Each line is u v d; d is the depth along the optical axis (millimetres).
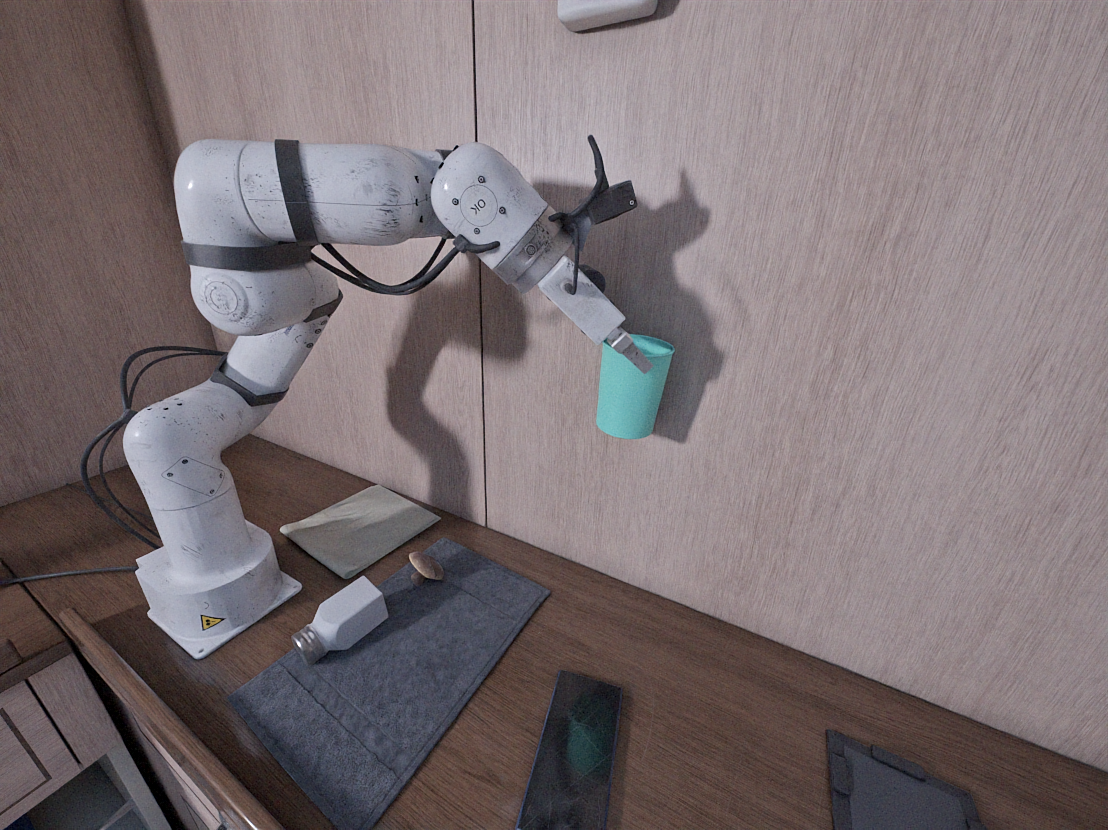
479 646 506
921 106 325
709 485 507
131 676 429
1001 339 345
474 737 417
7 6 643
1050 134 300
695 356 467
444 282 602
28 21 663
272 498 783
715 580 545
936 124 325
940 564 418
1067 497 357
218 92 702
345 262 425
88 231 766
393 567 628
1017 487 371
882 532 433
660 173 426
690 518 534
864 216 362
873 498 427
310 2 560
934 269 351
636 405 439
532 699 453
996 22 296
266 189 340
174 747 379
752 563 513
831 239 378
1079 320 322
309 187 339
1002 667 420
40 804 773
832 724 438
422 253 604
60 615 496
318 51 579
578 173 465
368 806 361
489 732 422
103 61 739
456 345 629
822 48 341
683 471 518
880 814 364
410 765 390
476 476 699
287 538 682
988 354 352
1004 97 304
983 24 299
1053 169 304
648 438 526
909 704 459
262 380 539
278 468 884
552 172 478
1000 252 330
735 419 468
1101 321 316
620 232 463
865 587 459
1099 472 343
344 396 804
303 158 338
